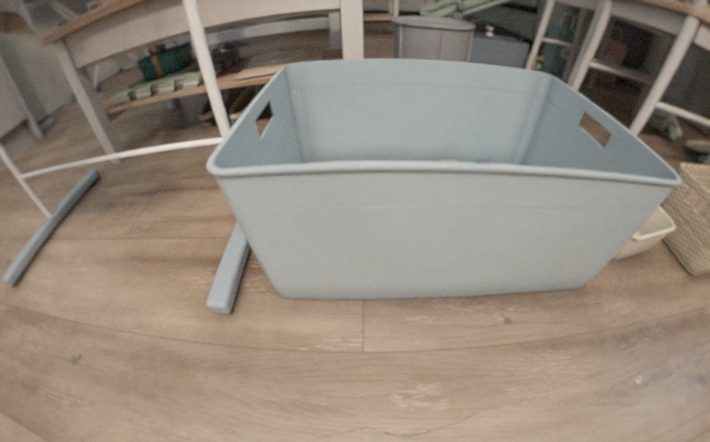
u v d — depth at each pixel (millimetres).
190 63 731
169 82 597
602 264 317
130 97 626
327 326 358
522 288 359
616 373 273
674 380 244
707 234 309
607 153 321
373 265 318
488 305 365
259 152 344
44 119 1388
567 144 412
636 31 1043
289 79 468
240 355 331
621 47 1031
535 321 342
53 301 377
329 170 217
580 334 319
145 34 468
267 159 374
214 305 346
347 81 481
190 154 691
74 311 366
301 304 381
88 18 393
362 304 378
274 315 370
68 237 495
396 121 535
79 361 307
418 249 294
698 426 191
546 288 362
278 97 416
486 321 349
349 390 301
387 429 268
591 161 357
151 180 620
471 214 253
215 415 277
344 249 297
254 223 269
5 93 788
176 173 631
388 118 531
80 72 507
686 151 696
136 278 415
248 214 259
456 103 501
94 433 242
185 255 448
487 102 494
